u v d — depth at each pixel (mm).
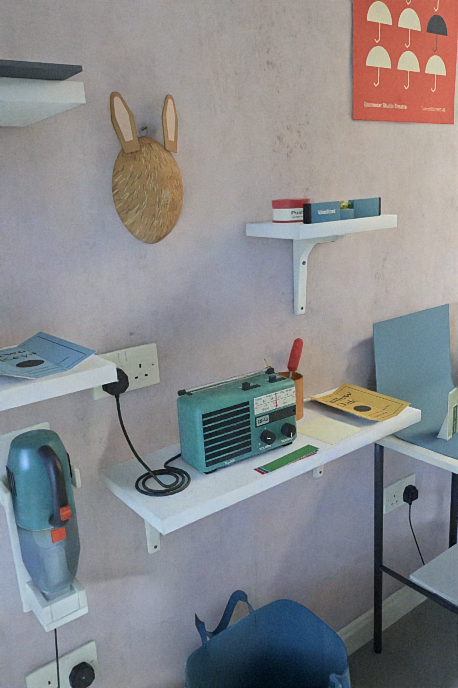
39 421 1075
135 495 1058
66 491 938
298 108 1314
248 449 1154
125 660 1287
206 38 1146
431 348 1707
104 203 1078
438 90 1591
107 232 1091
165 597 1325
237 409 1119
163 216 1098
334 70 1359
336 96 1377
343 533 1680
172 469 1136
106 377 864
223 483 1082
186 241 1198
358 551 1738
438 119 1613
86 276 1081
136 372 1169
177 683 1392
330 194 1419
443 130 1639
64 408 1100
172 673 1377
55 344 950
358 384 1606
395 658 1754
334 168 1412
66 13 981
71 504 1017
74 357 878
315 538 1608
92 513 1175
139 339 1171
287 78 1281
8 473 975
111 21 1029
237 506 1411
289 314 1406
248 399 1133
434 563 1677
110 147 1067
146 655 1321
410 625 1881
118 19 1035
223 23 1163
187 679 1270
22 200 990
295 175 1342
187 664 1265
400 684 1663
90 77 1023
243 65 1208
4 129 954
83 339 1099
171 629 1352
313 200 1389
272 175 1302
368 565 1782
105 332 1124
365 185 1488
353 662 1749
